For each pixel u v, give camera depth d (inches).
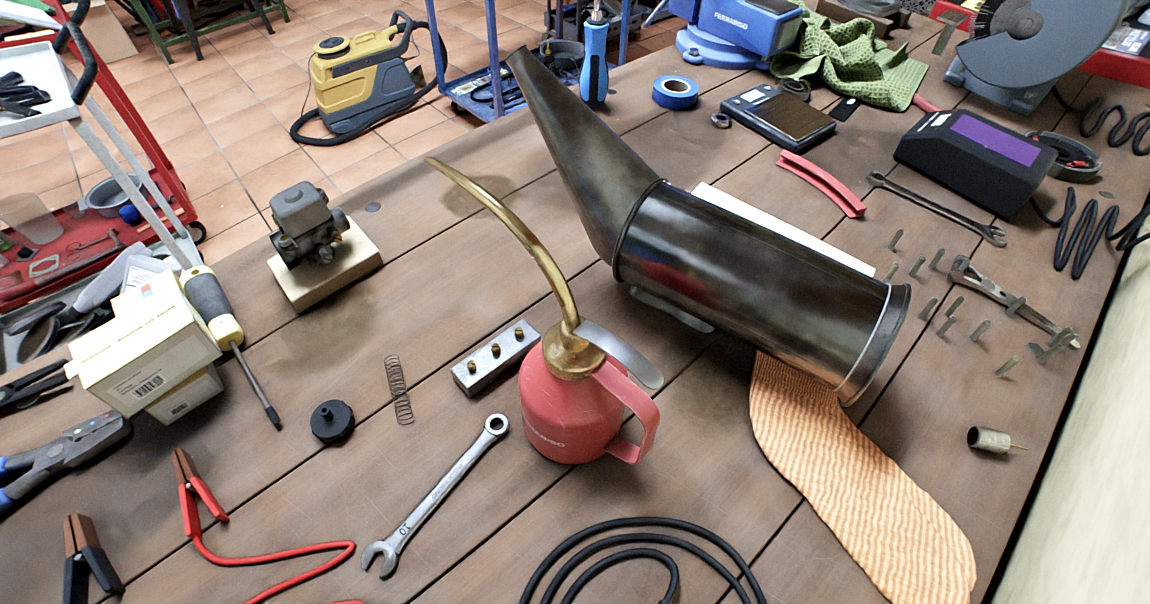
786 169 24.04
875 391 16.46
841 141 25.89
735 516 13.93
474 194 11.51
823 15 37.76
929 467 14.68
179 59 111.90
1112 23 22.76
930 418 15.76
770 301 14.01
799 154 24.98
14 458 13.78
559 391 12.74
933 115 25.07
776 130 25.10
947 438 15.29
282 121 91.65
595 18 23.51
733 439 15.44
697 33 30.93
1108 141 27.15
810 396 15.96
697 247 14.83
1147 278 19.46
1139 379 14.89
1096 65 34.86
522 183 23.02
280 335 17.58
